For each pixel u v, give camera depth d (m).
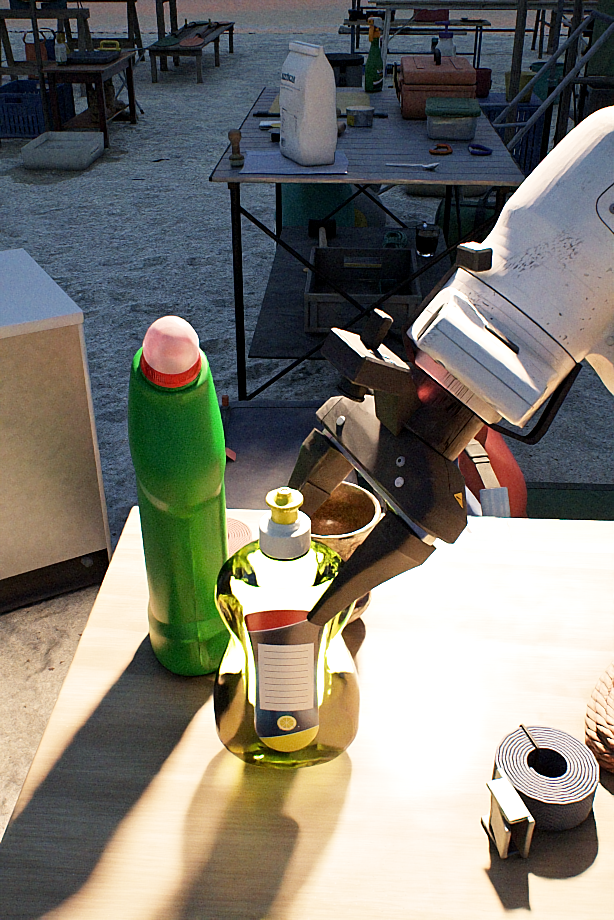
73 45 8.901
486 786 0.590
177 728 0.634
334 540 0.654
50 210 4.446
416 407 0.502
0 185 4.879
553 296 0.473
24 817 0.570
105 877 0.534
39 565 1.832
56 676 1.692
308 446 0.563
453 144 2.307
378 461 0.512
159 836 0.558
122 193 4.720
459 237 2.710
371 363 0.461
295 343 2.373
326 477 0.562
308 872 0.537
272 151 2.227
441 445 0.506
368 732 0.630
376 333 0.476
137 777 0.597
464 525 0.500
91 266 3.715
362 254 2.682
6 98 6.167
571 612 0.739
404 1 6.417
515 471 1.676
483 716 0.642
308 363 2.892
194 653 0.658
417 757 0.611
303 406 1.998
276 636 0.535
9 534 1.767
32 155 5.123
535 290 0.473
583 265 0.468
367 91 3.025
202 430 0.590
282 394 2.702
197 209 4.450
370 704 0.653
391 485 0.499
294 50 2.056
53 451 1.734
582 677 0.675
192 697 0.659
